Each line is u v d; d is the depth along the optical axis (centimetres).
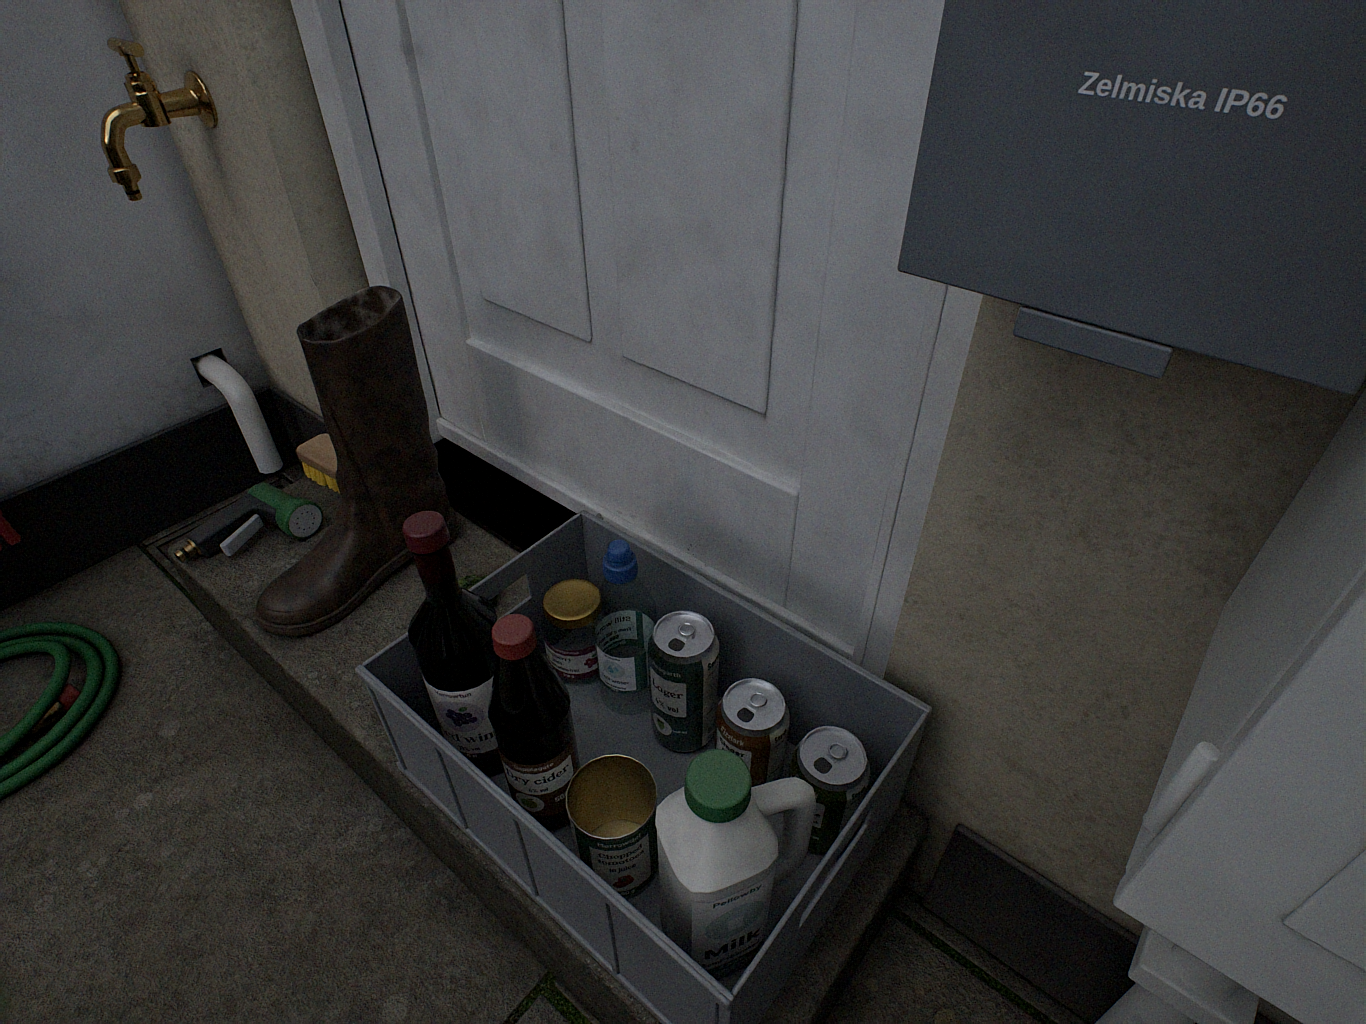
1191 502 42.2
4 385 102.7
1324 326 25.5
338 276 101.8
